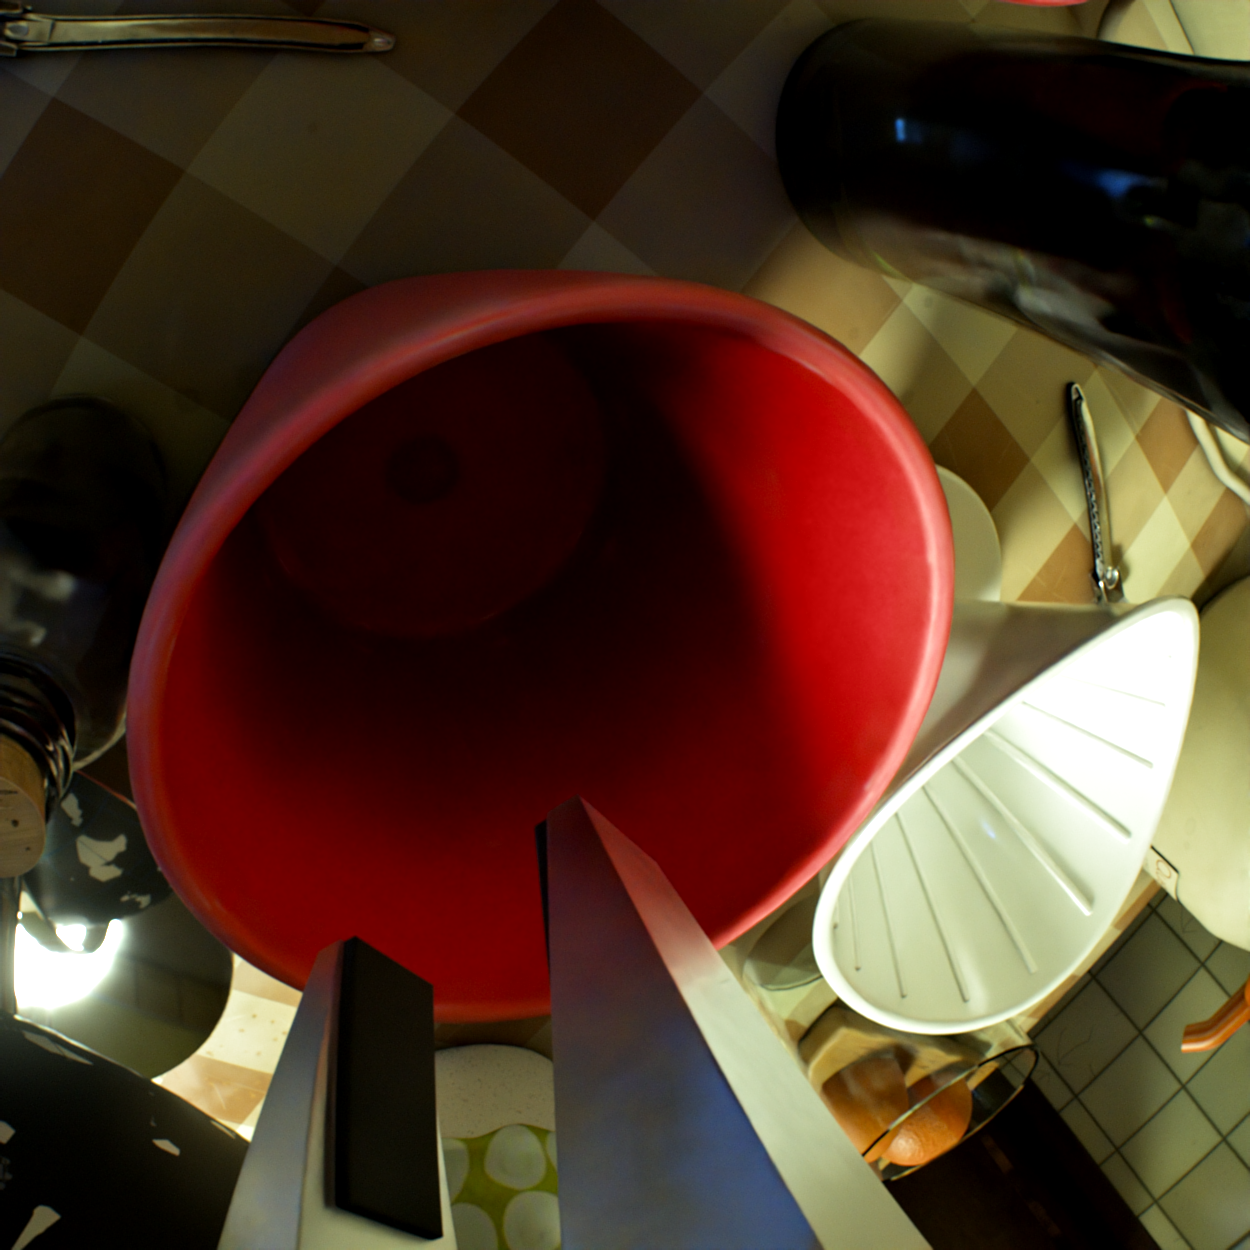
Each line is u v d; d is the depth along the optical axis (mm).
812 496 139
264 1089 270
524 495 193
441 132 157
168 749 97
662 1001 61
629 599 190
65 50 115
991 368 232
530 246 175
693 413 157
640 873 82
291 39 132
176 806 100
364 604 192
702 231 186
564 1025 65
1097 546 283
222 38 126
